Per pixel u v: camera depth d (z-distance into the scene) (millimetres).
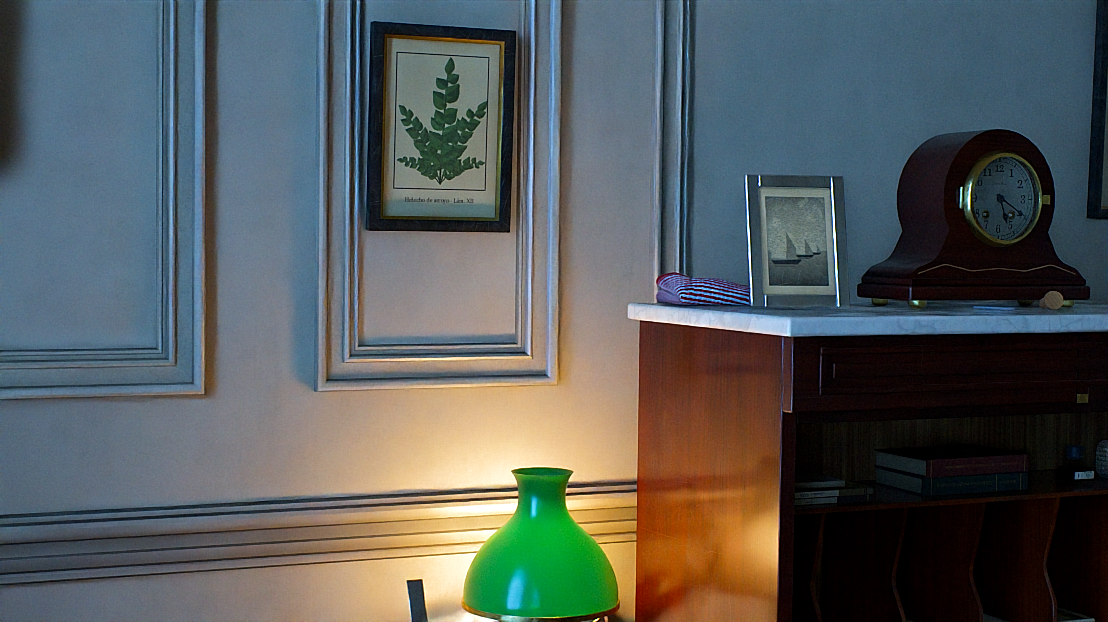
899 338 2178
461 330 2456
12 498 2207
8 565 2193
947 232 2436
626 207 2557
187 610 2309
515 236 2484
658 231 2561
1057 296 2393
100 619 2261
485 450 2480
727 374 2266
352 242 2375
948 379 2214
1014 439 2797
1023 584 2637
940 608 2602
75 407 2235
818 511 2387
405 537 2417
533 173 2478
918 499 2479
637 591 2524
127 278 2255
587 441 2548
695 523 2353
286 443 2356
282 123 2332
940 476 2524
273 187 2331
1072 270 2531
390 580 2428
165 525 2263
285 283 2345
